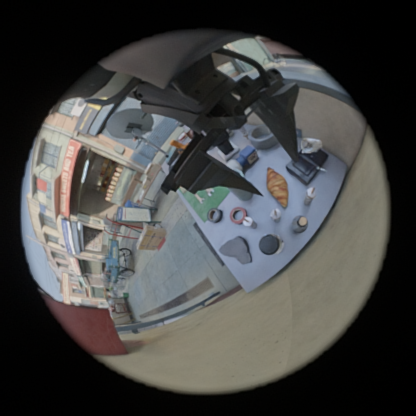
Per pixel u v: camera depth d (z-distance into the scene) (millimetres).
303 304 55
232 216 340
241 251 284
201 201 462
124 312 2343
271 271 235
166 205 2176
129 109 651
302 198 229
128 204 2036
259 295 206
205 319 262
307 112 132
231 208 369
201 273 1244
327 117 83
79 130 1112
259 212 305
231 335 86
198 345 85
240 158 338
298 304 62
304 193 227
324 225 190
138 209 2054
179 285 1405
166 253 1779
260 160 340
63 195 1715
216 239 373
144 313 1876
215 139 75
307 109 122
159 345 104
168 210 2073
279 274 245
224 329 119
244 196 313
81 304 60
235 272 297
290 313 59
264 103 56
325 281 52
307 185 224
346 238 58
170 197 2158
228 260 324
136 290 2355
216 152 496
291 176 260
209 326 171
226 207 382
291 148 78
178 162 88
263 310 114
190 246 1475
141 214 1999
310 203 208
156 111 53
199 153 65
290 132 62
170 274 1585
